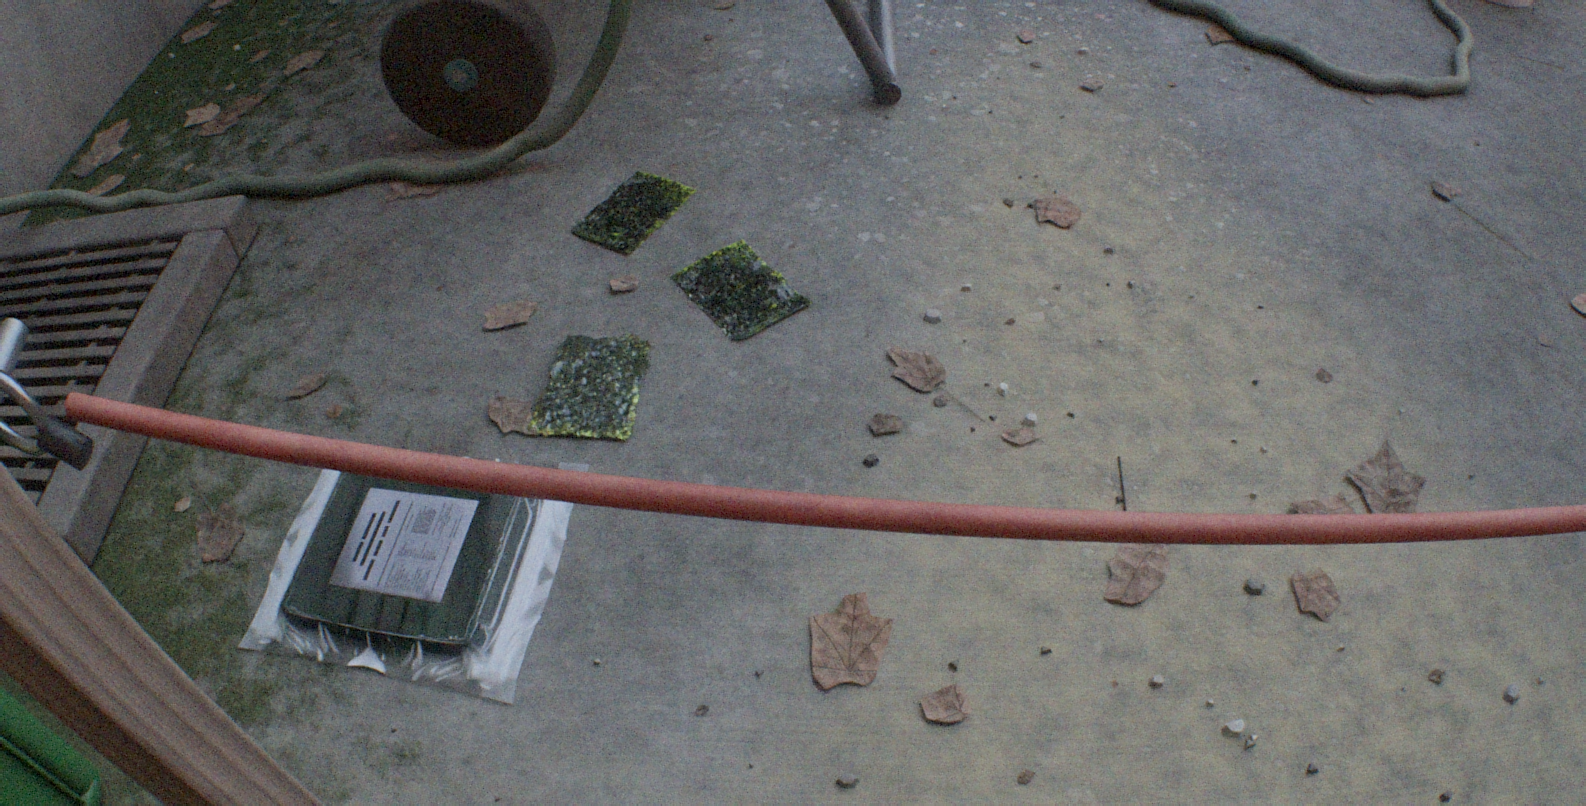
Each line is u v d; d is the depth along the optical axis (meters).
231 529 0.666
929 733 0.558
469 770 0.552
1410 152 0.903
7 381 0.230
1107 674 0.574
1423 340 0.734
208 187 0.927
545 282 0.818
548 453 0.702
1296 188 0.862
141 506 0.686
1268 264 0.796
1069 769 0.538
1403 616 0.580
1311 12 1.095
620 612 0.618
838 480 0.675
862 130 0.934
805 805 0.534
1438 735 0.524
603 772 0.551
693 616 0.614
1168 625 0.592
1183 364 0.727
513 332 0.782
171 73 1.165
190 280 0.787
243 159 0.989
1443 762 0.513
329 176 0.913
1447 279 0.780
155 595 0.633
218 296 0.828
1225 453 0.673
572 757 0.557
